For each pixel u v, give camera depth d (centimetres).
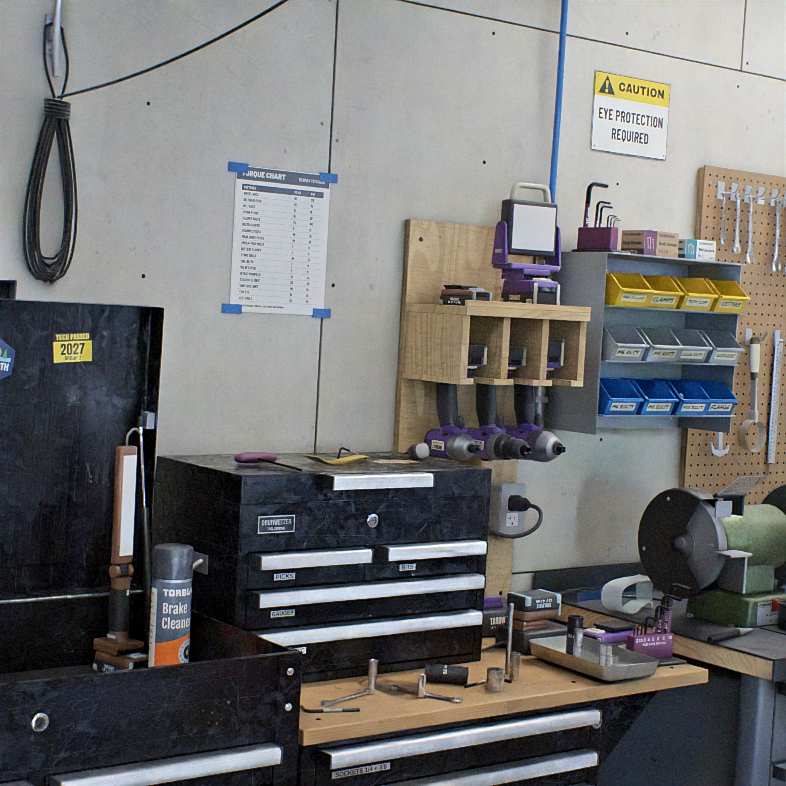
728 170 368.8
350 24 301.8
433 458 301.5
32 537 255.1
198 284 285.8
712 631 310.7
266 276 294.5
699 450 370.7
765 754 293.9
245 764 217.2
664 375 363.6
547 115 335.3
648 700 297.2
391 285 313.2
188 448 287.4
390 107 309.3
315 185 299.6
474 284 324.1
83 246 271.1
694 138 364.2
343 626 266.4
